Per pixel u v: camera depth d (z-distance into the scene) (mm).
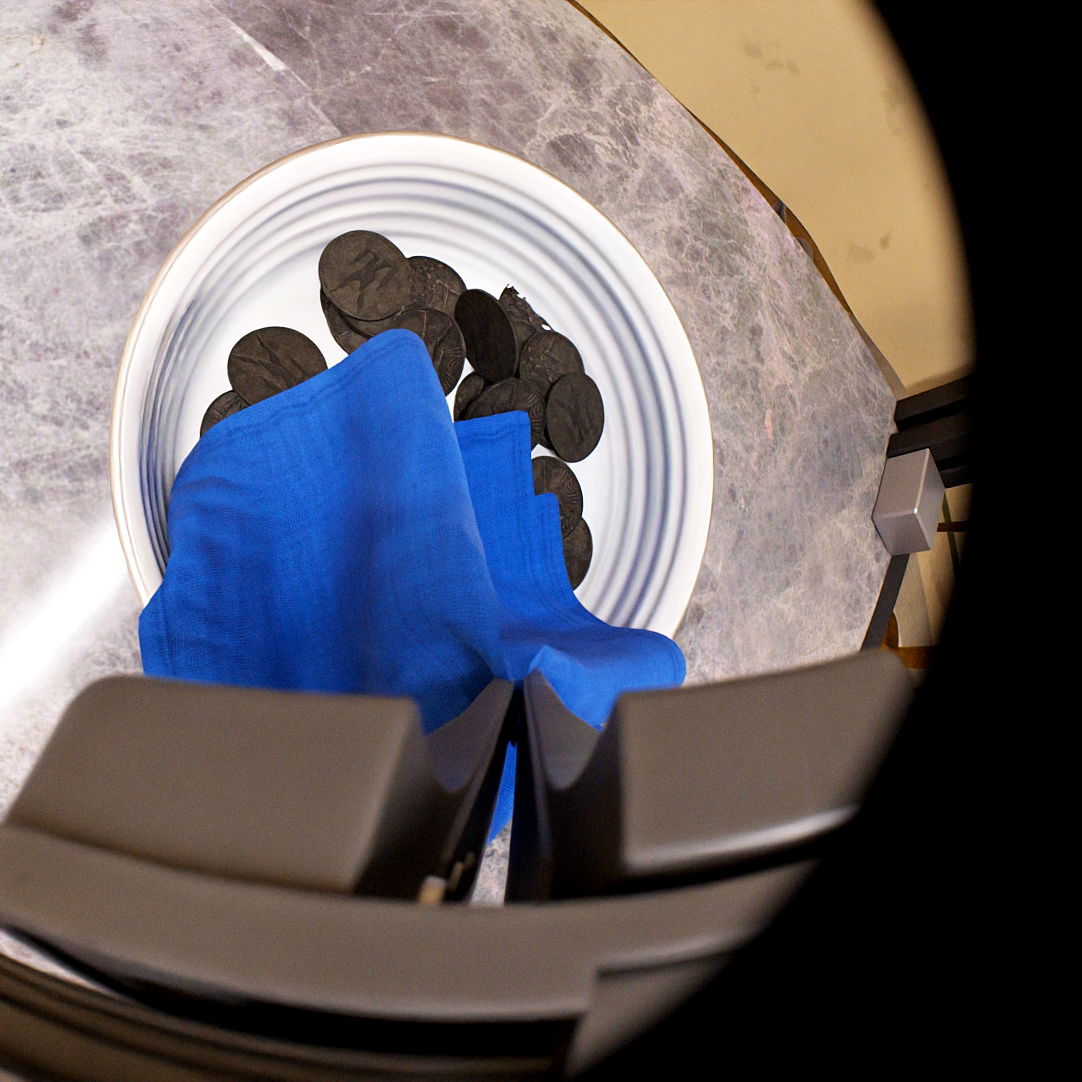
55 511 206
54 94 235
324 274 214
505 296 225
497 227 213
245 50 244
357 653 159
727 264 242
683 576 169
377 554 155
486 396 203
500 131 244
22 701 194
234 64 242
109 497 208
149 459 183
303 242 216
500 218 209
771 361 235
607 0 252
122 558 205
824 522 221
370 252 216
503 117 246
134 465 167
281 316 218
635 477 203
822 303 245
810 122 206
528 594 196
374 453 176
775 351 236
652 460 197
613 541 204
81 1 245
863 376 240
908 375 235
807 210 245
